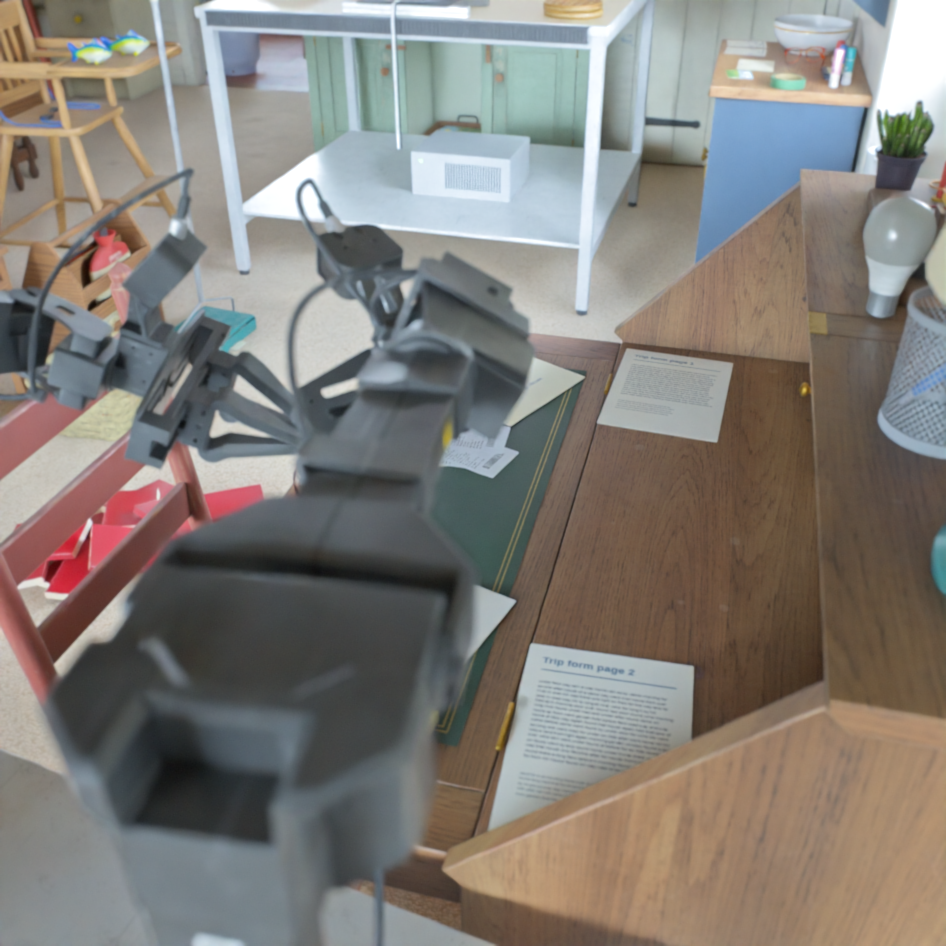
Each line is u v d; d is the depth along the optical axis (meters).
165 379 0.666
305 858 0.233
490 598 0.939
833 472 0.666
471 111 4.647
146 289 0.618
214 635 0.266
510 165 3.395
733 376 1.306
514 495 1.083
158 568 0.292
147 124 5.224
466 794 0.756
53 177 3.535
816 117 2.668
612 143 4.577
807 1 4.043
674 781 0.572
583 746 0.793
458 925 1.468
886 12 2.528
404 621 0.272
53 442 2.596
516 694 0.847
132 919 0.663
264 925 0.241
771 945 0.638
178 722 0.240
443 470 1.125
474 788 0.761
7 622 1.083
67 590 2.056
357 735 0.230
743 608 0.929
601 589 0.953
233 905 0.238
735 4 4.120
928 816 0.535
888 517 0.624
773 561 0.986
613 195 3.520
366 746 0.227
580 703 0.831
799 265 1.266
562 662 0.871
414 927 0.658
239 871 0.230
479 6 2.975
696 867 0.612
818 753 0.530
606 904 0.659
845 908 0.597
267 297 3.355
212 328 0.728
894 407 0.732
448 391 0.415
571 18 2.774
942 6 2.402
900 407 0.732
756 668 0.864
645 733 0.804
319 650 0.261
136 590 0.288
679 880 0.624
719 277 1.303
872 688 0.503
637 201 4.148
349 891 0.680
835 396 0.752
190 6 5.747
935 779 0.519
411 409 0.402
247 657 0.259
